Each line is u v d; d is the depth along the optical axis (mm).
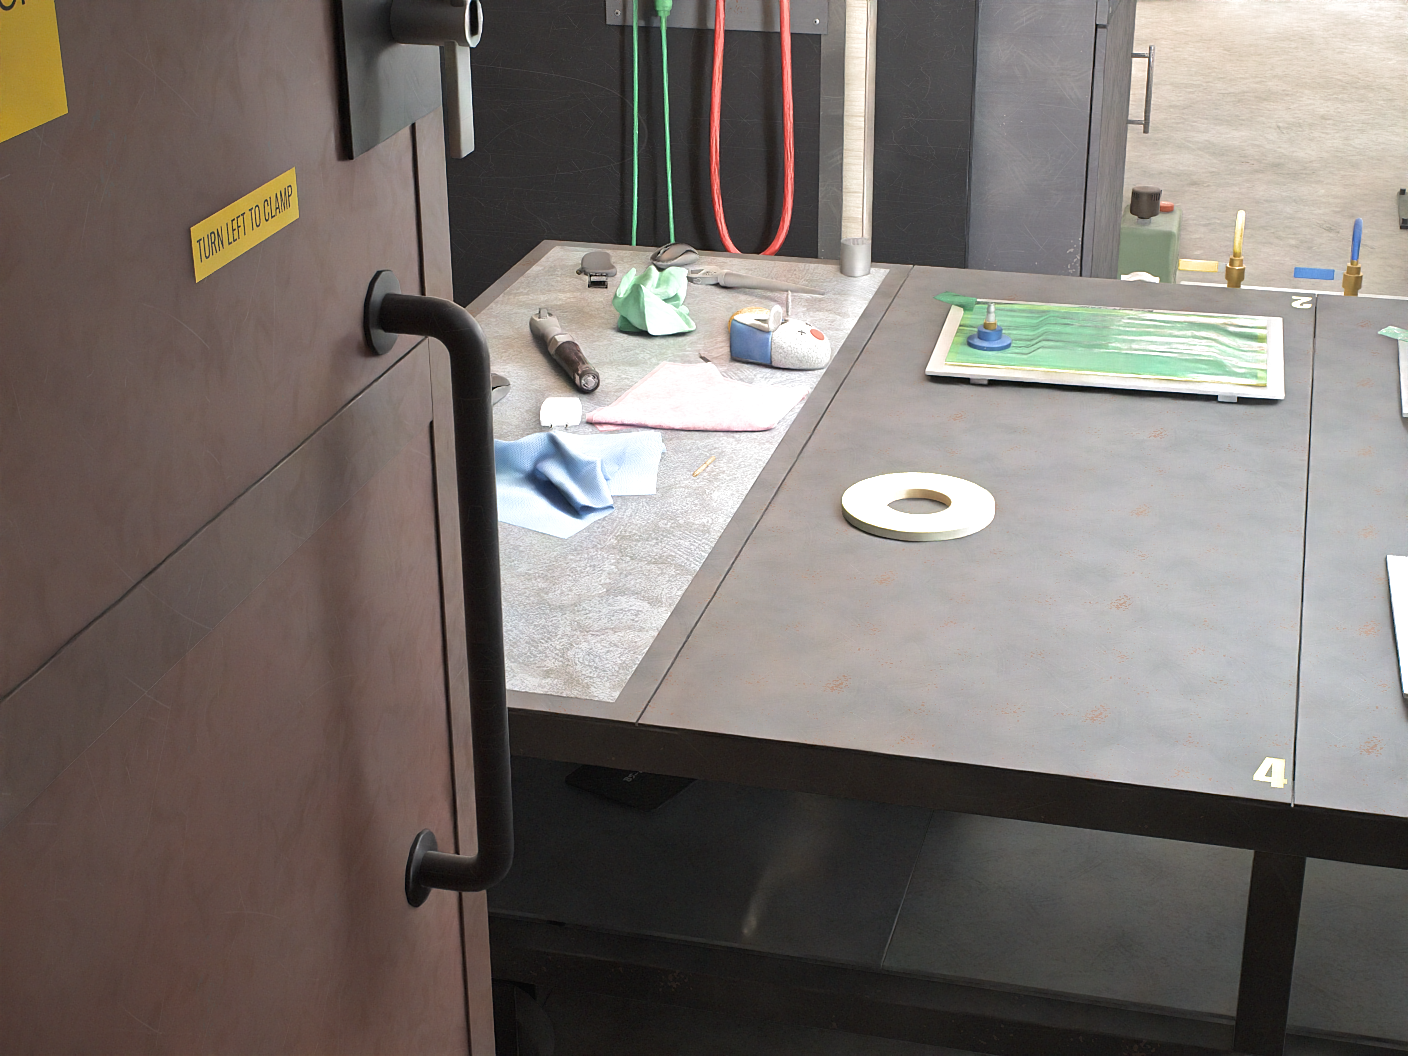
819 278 3349
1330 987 2358
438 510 1560
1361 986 2359
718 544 2458
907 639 2241
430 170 1481
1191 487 2598
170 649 1188
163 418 1162
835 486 2608
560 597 2335
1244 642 2230
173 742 1209
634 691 2143
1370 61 7735
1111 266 4257
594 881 2556
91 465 1095
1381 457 2679
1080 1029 2305
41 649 1066
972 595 2334
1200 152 6591
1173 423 2787
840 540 2466
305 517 1341
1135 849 2610
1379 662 2188
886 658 2203
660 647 2229
